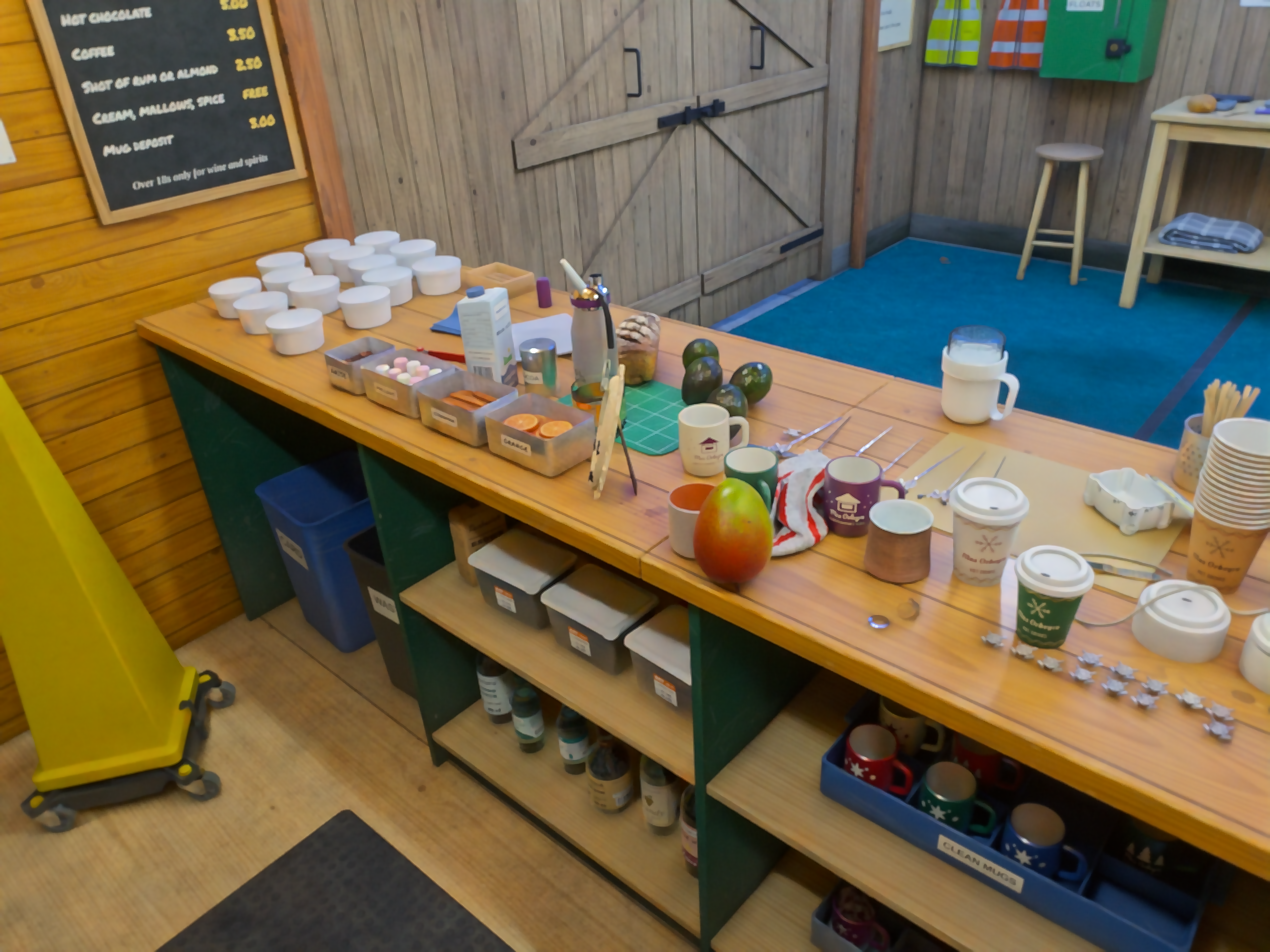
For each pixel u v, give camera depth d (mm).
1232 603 1134
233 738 2342
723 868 1632
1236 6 4169
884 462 1476
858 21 4600
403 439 1636
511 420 1569
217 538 2651
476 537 1918
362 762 2251
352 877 1967
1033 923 1245
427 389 1667
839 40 4522
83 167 2100
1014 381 1508
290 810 2135
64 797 2087
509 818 2083
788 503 1301
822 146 4741
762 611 1172
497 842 2029
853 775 1387
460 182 3108
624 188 3739
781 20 4173
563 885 1928
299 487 2626
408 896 1920
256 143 2382
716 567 1167
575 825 1926
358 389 1799
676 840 1880
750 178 4351
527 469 1519
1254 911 1240
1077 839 1299
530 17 3147
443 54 2913
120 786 2110
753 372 1625
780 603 1184
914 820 1335
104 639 1985
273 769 2246
